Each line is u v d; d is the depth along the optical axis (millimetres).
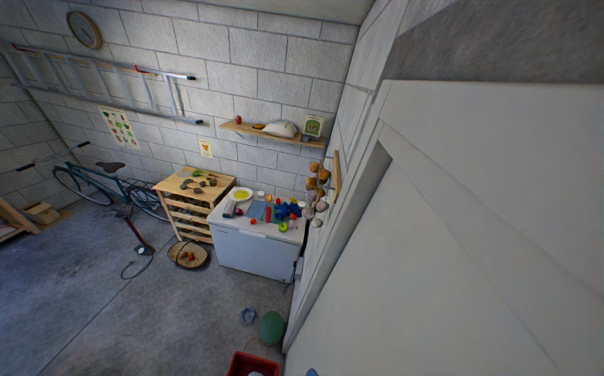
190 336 1388
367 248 326
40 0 1276
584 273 58
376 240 297
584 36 80
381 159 312
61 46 1443
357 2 737
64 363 1185
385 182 312
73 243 1873
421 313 171
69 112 1831
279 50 1173
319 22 1054
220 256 1752
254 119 1485
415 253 197
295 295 1420
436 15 213
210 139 1687
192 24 1182
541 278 69
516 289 76
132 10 1205
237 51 1223
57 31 1380
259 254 1584
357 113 556
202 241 2116
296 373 764
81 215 2179
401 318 197
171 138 1770
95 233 2005
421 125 168
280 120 1334
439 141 139
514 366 99
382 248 272
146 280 1676
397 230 242
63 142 2107
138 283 1646
